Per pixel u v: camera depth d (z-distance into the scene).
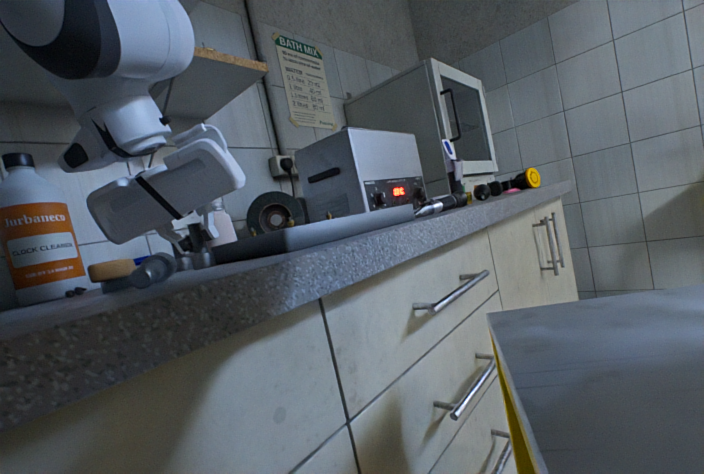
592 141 1.453
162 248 0.792
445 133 1.097
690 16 1.212
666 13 1.247
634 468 0.160
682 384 0.210
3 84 0.571
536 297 0.934
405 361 0.455
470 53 1.692
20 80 0.571
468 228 0.558
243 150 0.981
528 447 0.242
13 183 0.519
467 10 1.664
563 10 1.431
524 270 0.884
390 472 0.407
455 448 0.524
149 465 0.229
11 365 0.159
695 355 0.236
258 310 0.257
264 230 0.692
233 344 0.282
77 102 0.397
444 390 0.520
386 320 0.436
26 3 0.274
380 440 0.400
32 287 0.519
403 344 0.456
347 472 0.357
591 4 1.372
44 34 0.284
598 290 1.541
